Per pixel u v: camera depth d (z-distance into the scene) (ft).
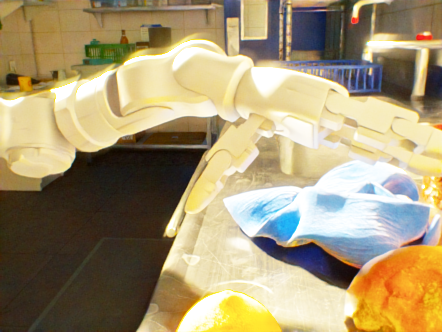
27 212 9.506
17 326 5.683
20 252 7.694
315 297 1.123
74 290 6.473
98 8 12.618
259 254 1.353
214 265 1.293
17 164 1.357
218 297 0.682
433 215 1.616
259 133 1.200
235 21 12.697
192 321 0.674
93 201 10.081
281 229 1.333
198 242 1.442
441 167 1.119
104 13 13.439
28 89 10.458
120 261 7.298
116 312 5.926
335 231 1.217
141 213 9.322
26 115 1.362
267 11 12.545
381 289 0.888
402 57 5.721
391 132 0.981
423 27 4.984
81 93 1.292
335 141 1.190
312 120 1.018
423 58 4.279
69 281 6.715
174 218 2.244
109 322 5.718
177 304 1.106
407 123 0.966
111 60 12.487
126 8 12.547
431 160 1.122
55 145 1.365
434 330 0.797
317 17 12.469
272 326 0.679
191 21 13.273
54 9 13.542
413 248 0.949
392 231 1.245
